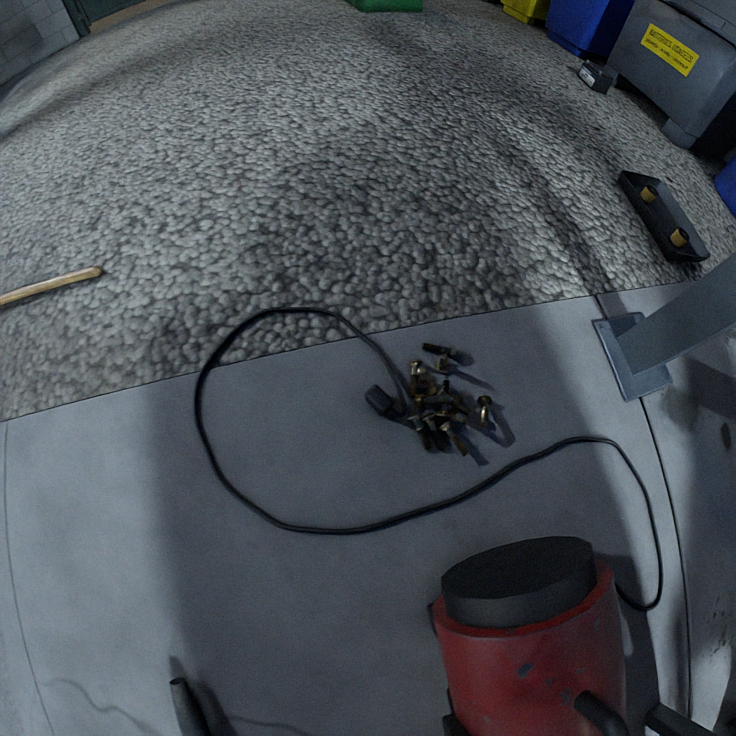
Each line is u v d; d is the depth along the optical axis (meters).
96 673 0.321
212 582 0.391
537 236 0.594
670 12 0.501
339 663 0.357
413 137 0.698
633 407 0.474
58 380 0.488
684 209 0.679
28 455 0.438
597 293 0.551
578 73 0.957
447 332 0.517
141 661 0.340
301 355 0.503
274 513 0.426
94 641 0.342
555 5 0.980
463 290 0.545
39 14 1.220
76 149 0.761
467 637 0.229
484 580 0.280
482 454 0.453
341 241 0.578
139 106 0.826
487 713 0.197
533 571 0.260
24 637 0.322
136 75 0.961
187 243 0.583
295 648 0.363
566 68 0.995
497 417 0.471
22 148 0.839
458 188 0.634
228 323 0.522
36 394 0.478
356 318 0.525
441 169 0.655
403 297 0.538
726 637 0.306
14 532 0.389
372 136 0.697
